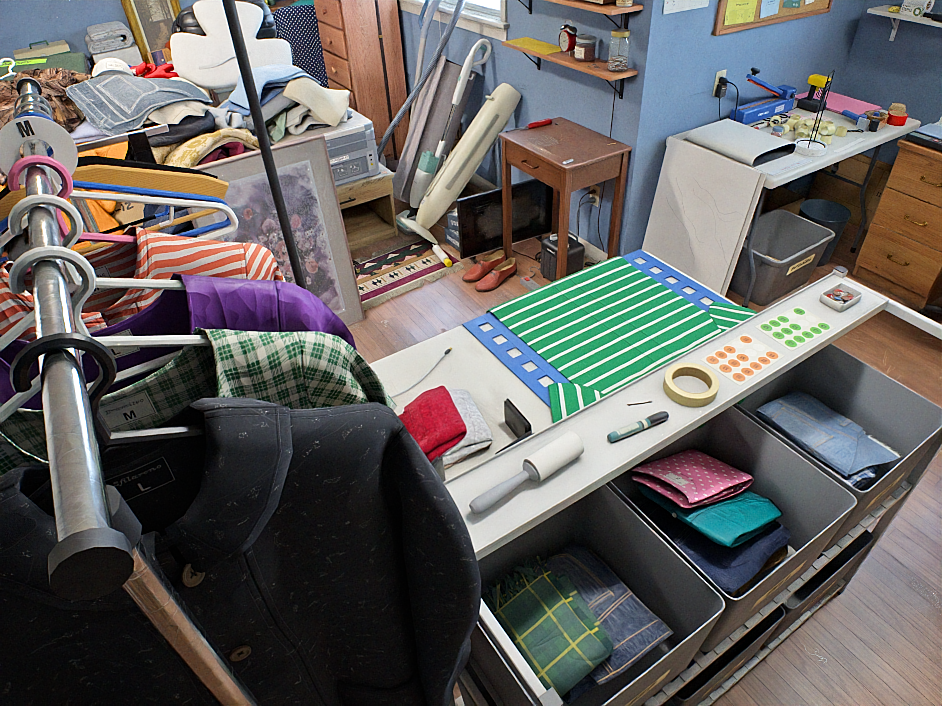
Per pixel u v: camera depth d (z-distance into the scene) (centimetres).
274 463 50.7
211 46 315.5
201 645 40.8
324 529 60.1
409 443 60.8
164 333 71.6
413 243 362.6
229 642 61.2
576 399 152.5
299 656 68.9
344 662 80.9
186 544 49.1
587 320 177.0
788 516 136.1
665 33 254.4
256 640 62.8
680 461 142.6
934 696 161.1
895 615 179.7
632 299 184.0
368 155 331.3
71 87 240.5
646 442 110.0
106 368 40.8
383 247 362.3
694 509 128.5
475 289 322.0
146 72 309.7
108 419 60.6
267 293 72.7
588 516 135.1
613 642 113.0
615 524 126.6
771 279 288.8
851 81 341.0
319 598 68.3
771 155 264.3
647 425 111.6
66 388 35.8
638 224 312.7
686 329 171.9
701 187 274.0
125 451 46.9
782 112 301.6
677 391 116.2
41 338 37.8
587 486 102.4
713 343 130.3
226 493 49.1
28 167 64.0
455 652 78.5
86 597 27.9
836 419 154.2
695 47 268.1
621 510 122.8
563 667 106.2
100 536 27.4
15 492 41.5
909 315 136.3
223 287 69.5
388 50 423.6
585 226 337.0
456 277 333.9
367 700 88.5
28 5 423.6
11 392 61.8
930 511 207.0
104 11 451.4
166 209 91.4
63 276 47.2
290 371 65.6
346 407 55.3
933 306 281.5
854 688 164.6
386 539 67.6
